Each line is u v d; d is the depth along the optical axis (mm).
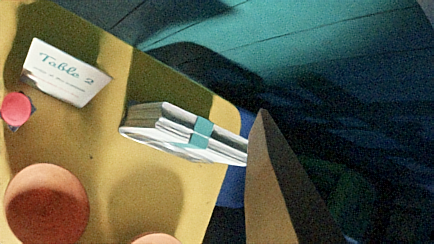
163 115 392
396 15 573
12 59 392
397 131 1217
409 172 1845
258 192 69
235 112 609
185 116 410
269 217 63
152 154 517
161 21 943
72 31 442
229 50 1012
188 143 410
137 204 500
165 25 963
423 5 498
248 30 851
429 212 1256
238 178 957
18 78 398
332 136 1603
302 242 51
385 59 750
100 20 1048
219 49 1025
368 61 792
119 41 485
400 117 1069
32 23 406
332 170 1370
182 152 479
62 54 323
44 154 420
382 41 681
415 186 2281
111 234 474
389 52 716
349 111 1190
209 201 576
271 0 686
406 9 542
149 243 497
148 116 421
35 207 402
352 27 677
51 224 409
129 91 495
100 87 379
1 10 377
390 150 1513
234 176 949
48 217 411
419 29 580
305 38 797
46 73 368
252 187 73
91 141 461
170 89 535
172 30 985
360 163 2021
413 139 1240
